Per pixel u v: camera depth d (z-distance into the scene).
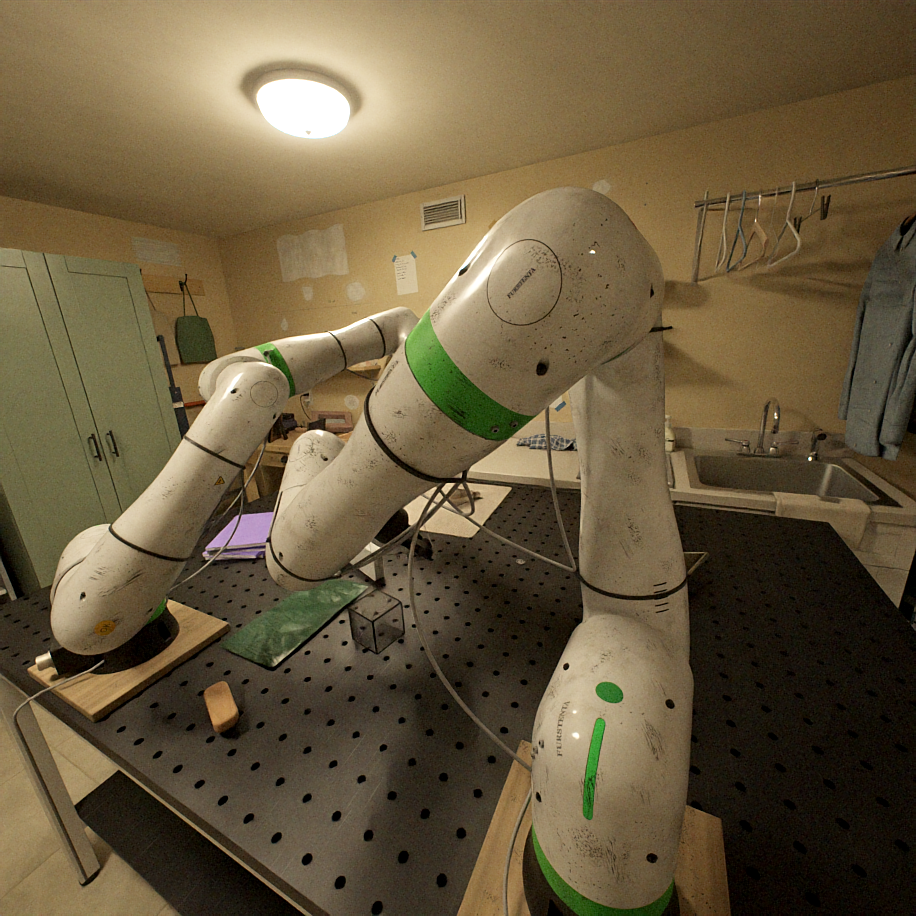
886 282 1.390
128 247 2.435
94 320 1.979
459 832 0.510
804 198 1.560
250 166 1.788
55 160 1.641
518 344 0.264
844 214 1.526
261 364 0.687
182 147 1.591
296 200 2.233
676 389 1.922
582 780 0.322
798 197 1.567
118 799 1.192
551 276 0.239
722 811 0.510
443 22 1.033
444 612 0.908
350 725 0.651
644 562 0.451
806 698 0.656
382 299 2.463
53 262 1.825
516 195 1.989
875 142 1.444
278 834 0.514
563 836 0.351
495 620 0.874
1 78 1.150
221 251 2.916
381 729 0.642
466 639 0.824
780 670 0.711
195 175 1.849
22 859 1.263
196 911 0.945
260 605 0.968
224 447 0.659
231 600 0.995
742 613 0.860
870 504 1.261
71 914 1.132
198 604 0.985
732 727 0.615
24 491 1.799
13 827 1.351
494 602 0.933
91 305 1.964
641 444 0.433
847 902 0.425
